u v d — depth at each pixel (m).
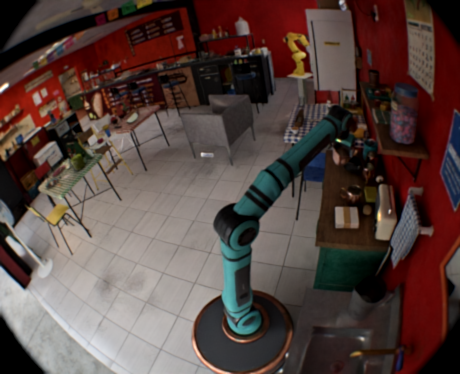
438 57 0.435
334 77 2.597
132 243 2.475
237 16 5.155
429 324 0.388
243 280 0.877
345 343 0.775
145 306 1.845
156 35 6.333
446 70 0.404
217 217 0.758
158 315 1.765
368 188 1.233
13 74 3.216
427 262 0.541
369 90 1.061
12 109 4.794
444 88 0.446
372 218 1.106
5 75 2.684
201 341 1.164
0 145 4.568
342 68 2.480
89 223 2.873
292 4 4.417
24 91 5.094
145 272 2.147
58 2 1.344
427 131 0.633
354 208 1.144
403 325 0.571
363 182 1.322
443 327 0.293
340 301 0.844
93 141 5.321
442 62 0.417
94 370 1.299
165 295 1.920
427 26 0.437
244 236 0.723
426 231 0.564
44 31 2.008
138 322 1.718
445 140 0.486
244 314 1.019
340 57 2.401
